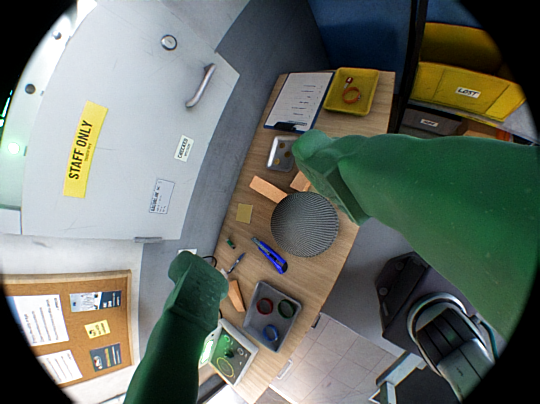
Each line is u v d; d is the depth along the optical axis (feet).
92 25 0.296
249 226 2.044
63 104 0.365
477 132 1.779
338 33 2.428
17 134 0.299
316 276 1.517
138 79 0.596
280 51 1.979
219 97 1.039
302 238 1.192
